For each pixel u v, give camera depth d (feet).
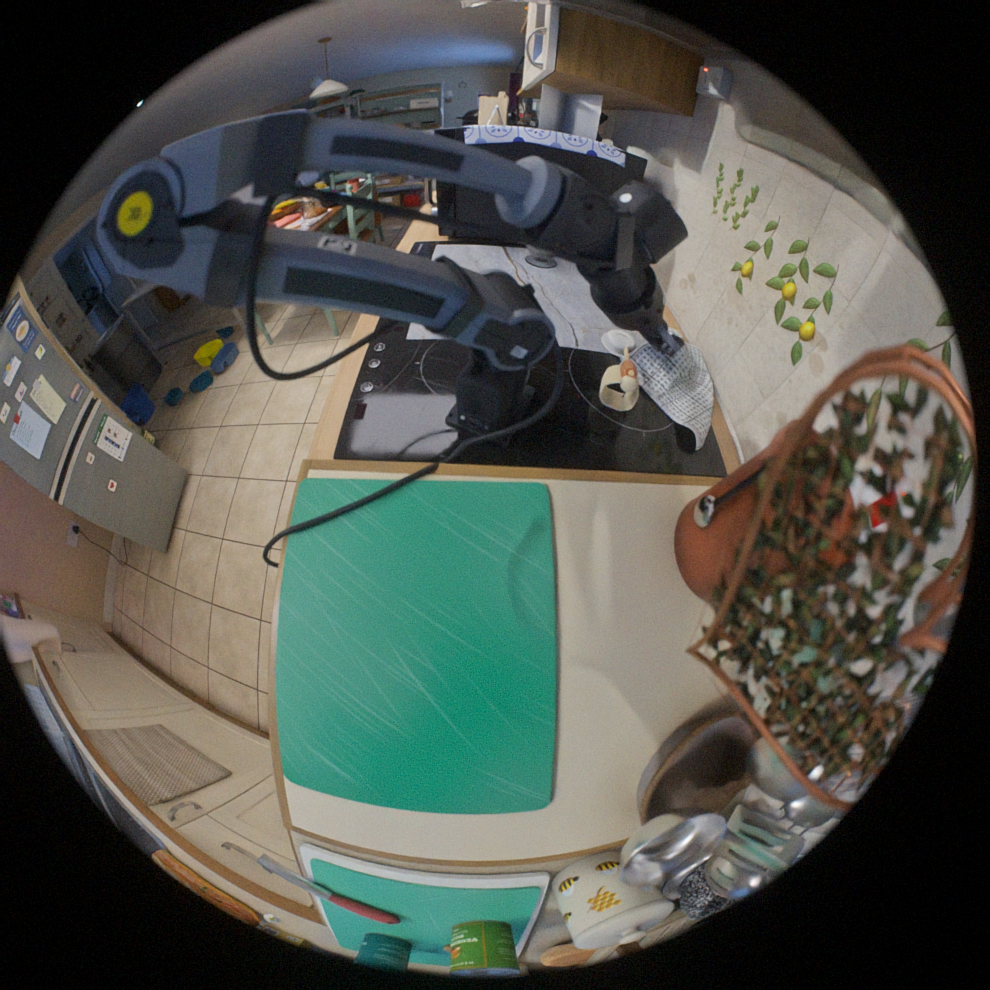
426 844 0.465
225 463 4.357
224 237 0.275
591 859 0.408
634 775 0.575
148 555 3.488
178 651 2.881
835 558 0.412
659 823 0.275
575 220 0.500
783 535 0.284
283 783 0.520
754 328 0.952
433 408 1.177
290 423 4.715
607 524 0.949
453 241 1.874
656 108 0.734
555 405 1.199
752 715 0.262
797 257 0.531
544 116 1.057
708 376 1.282
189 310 7.029
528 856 0.436
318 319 5.961
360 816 0.502
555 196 0.437
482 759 0.621
